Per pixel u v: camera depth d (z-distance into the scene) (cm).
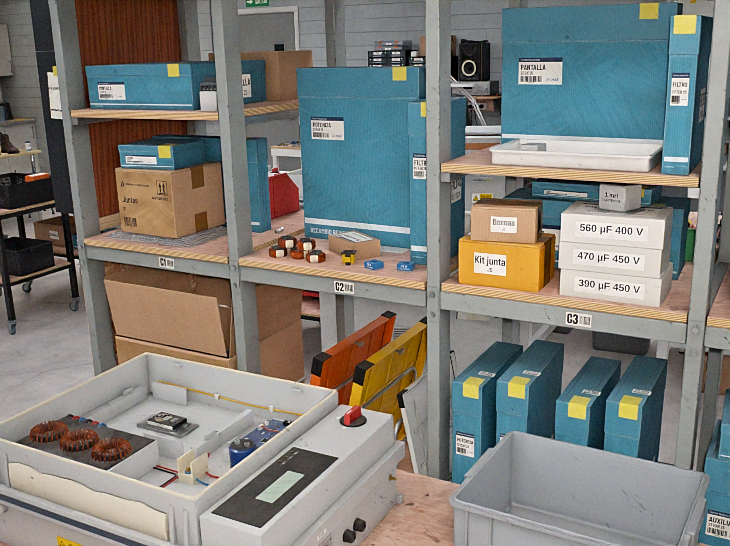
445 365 176.5
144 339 218.9
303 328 510.3
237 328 198.8
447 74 160.0
